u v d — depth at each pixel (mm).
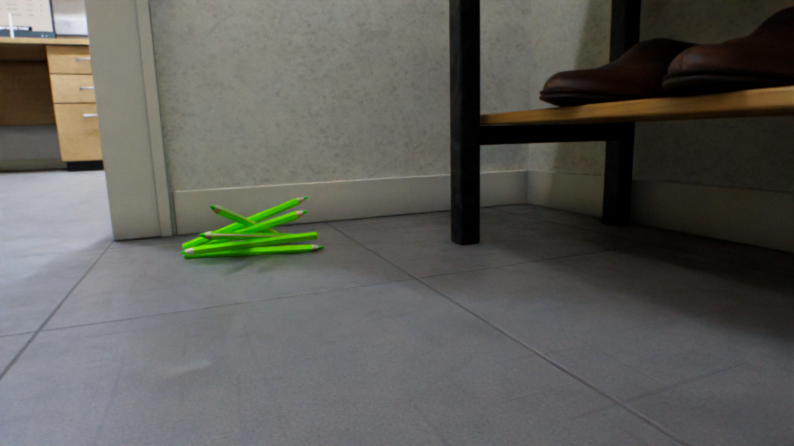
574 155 887
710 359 305
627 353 318
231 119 785
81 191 1575
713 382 277
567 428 239
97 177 2255
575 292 443
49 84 3195
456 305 419
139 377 303
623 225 751
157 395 281
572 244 634
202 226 782
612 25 711
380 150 887
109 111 706
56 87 2707
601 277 487
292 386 288
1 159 3252
